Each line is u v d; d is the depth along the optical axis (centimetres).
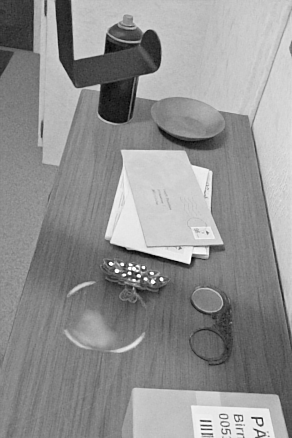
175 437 45.4
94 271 68.4
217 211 81.2
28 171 222.8
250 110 105.5
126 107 92.7
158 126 96.5
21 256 187.5
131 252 72.0
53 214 75.1
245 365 61.4
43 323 61.3
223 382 59.3
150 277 66.7
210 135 93.9
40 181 219.2
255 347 63.5
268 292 70.4
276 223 82.7
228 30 137.7
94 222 75.2
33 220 201.7
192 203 79.3
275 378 60.7
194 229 75.0
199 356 61.1
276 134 89.9
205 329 64.2
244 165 91.5
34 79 279.7
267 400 49.4
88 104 98.3
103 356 59.4
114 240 71.2
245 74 109.2
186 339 62.8
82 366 58.0
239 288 70.2
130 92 91.0
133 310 64.8
